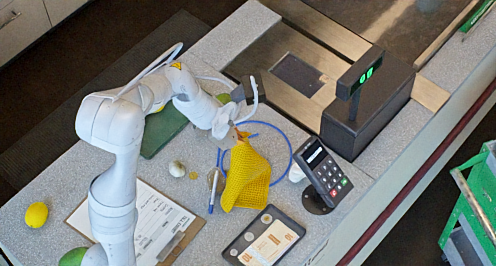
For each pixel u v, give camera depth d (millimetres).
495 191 2169
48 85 3269
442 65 2216
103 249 1497
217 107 1641
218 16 3504
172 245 1859
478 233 2368
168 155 2033
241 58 2236
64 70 3319
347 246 2253
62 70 3319
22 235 1888
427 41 2273
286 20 2335
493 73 2622
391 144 2049
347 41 2273
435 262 2756
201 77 1610
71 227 1899
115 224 1350
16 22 3125
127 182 1292
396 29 2302
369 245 2556
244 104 2133
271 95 2153
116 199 1306
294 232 1887
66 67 3329
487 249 2334
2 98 3228
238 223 1910
